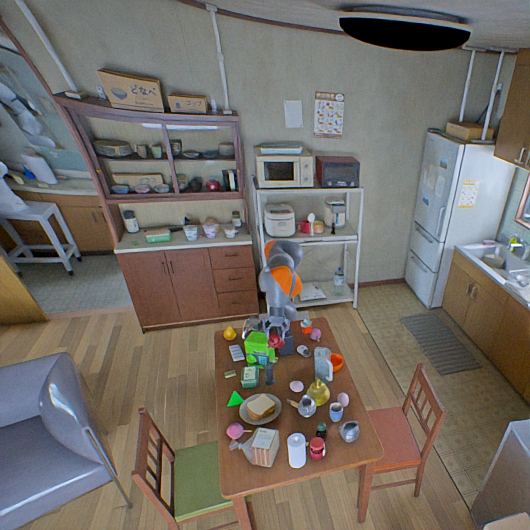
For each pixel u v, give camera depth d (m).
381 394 3.075
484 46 3.041
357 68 3.166
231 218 3.508
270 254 2.107
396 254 4.390
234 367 2.191
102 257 4.500
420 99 3.490
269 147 2.994
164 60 2.729
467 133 3.289
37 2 2.529
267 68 2.950
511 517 1.424
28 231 4.137
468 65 3.458
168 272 3.163
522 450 1.749
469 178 3.410
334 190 3.252
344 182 3.259
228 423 1.867
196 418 2.719
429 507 2.333
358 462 1.757
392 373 3.291
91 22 2.582
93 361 3.080
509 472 1.865
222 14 2.687
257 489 1.607
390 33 1.403
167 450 1.947
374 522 2.226
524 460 1.737
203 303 3.434
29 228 4.124
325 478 2.430
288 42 2.902
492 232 3.862
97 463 1.908
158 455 1.803
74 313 3.573
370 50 3.122
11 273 3.147
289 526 2.161
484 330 3.453
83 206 4.140
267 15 2.442
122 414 2.680
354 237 3.567
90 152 2.661
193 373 3.081
